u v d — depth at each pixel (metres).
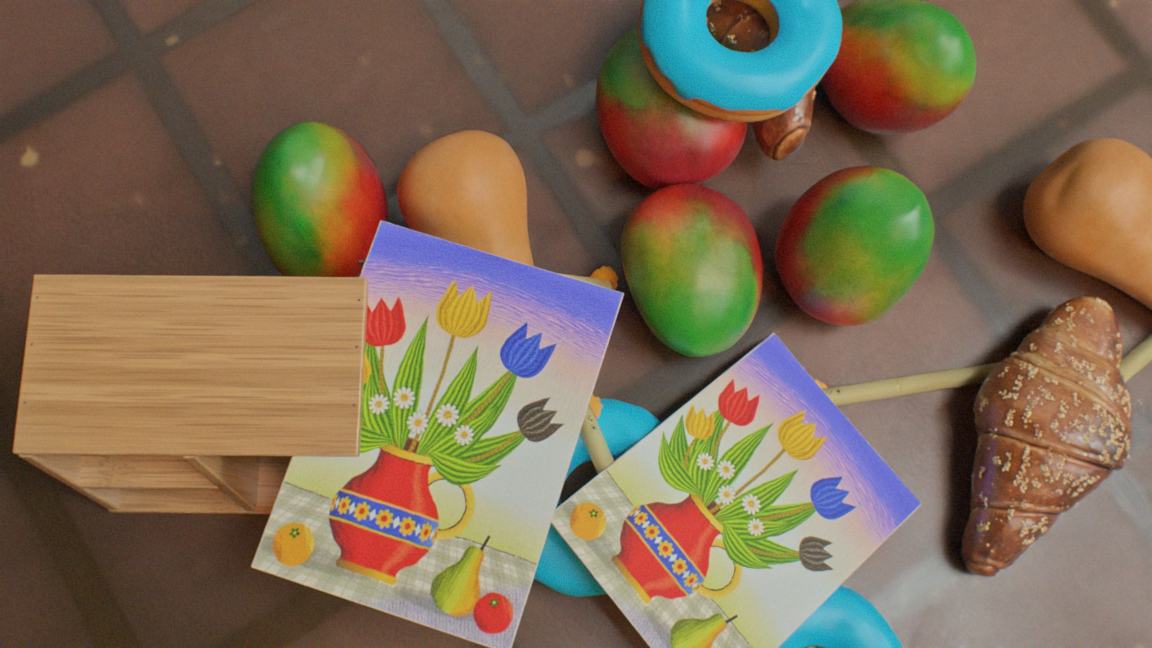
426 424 0.466
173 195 0.597
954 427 0.572
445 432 0.465
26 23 0.620
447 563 0.453
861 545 0.535
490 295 0.478
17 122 0.606
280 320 0.472
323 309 0.473
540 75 0.614
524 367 0.470
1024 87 0.615
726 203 0.544
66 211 0.595
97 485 0.509
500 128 0.607
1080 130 0.609
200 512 0.555
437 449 0.464
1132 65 0.618
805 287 0.542
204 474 0.488
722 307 0.524
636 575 0.503
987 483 0.531
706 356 0.579
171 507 0.555
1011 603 0.552
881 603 0.551
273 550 0.455
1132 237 0.538
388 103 0.610
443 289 0.479
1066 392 0.522
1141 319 0.585
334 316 0.472
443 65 0.615
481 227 0.536
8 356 0.577
